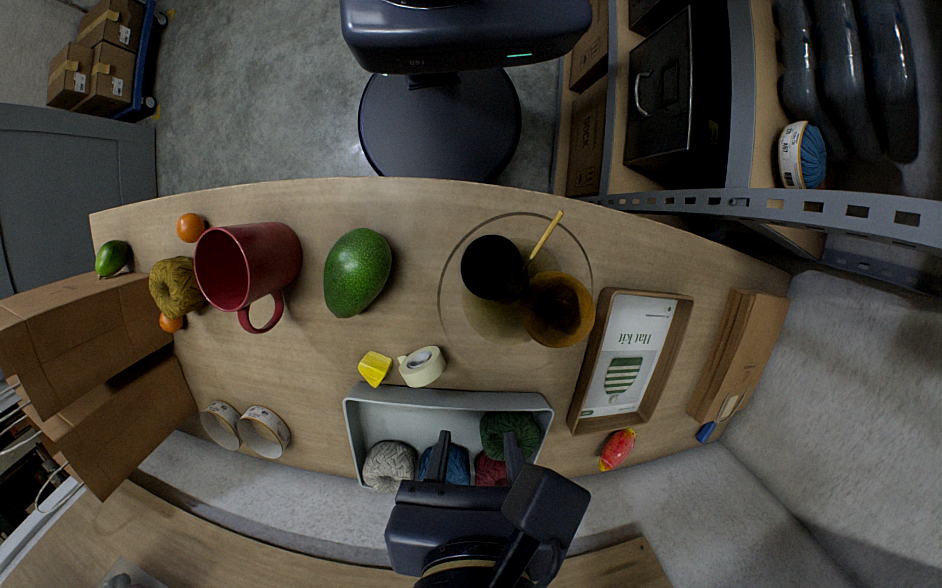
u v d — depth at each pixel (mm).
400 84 655
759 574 167
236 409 341
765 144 186
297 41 712
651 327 324
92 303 143
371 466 312
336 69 791
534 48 198
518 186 1027
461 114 705
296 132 868
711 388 357
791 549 170
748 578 171
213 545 202
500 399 325
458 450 356
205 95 718
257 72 734
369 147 720
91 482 109
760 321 292
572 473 438
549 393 357
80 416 120
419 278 288
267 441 365
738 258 305
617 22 401
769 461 330
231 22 601
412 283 290
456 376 335
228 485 311
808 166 143
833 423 203
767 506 273
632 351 335
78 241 428
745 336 299
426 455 353
